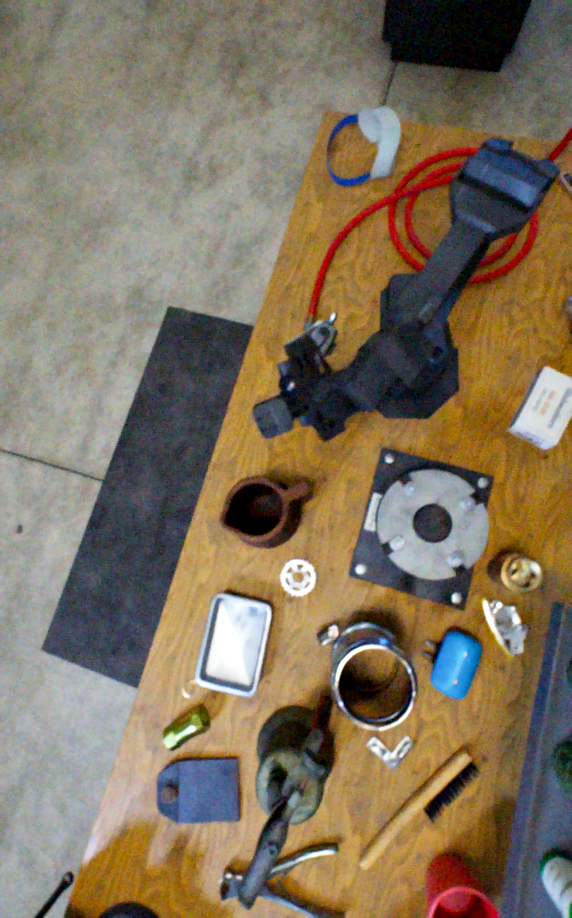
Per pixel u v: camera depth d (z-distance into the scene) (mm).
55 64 2364
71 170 2226
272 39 2241
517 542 863
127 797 853
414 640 850
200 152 2162
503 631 815
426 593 853
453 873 723
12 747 1732
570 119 1976
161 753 861
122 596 1790
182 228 2091
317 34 2216
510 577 747
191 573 921
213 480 953
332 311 996
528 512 871
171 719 871
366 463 924
